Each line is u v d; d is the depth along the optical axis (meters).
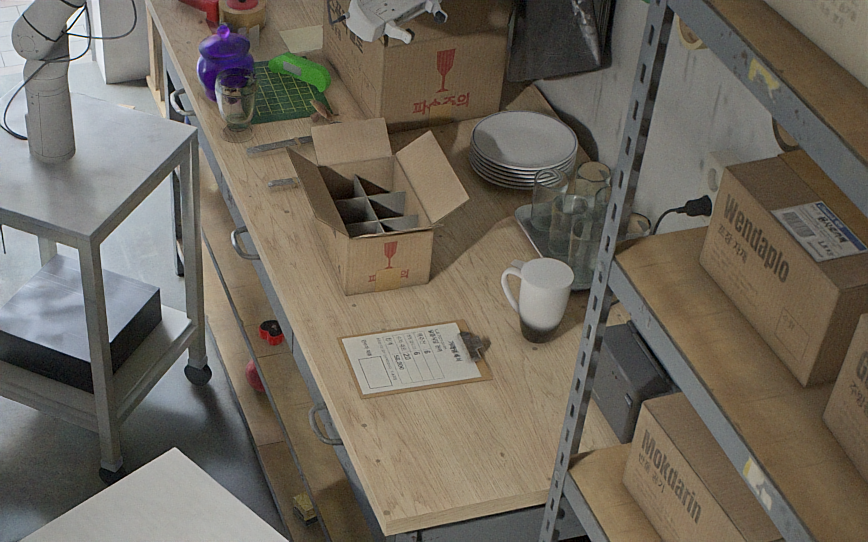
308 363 2.588
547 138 2.905
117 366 3.433
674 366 1.814
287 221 2.821
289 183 2.883
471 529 2.420
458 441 2.407
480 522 2.412
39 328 3.394
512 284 2.681
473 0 2.833
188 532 2.152
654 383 2.315
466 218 2.819
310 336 2.591
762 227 1.750
